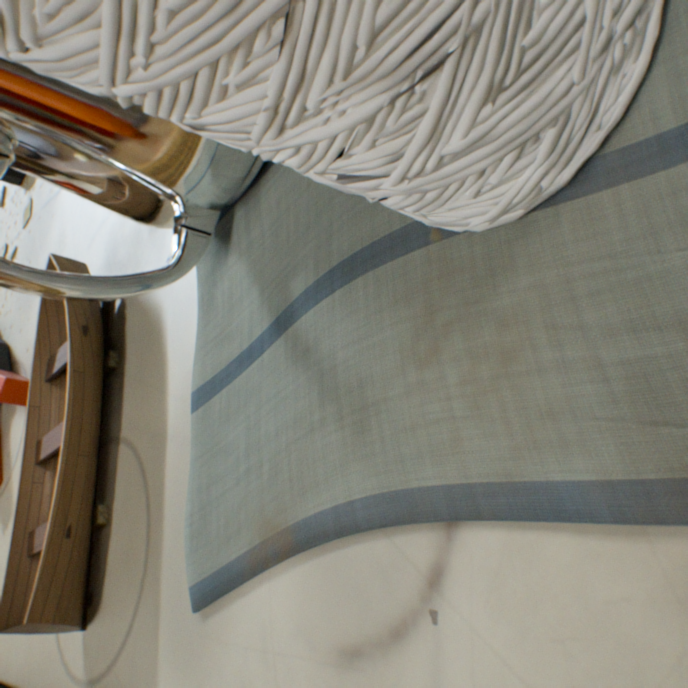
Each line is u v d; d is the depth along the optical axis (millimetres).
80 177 205
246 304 213
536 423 128
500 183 131
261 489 188
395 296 164
